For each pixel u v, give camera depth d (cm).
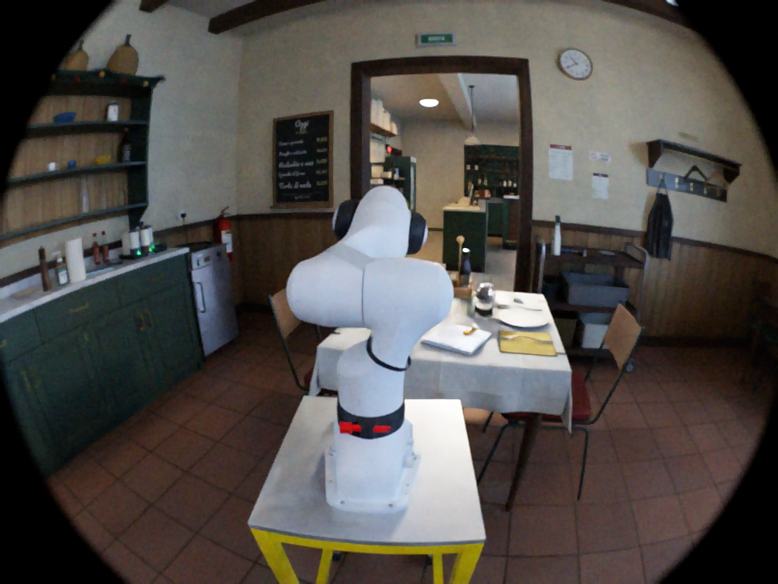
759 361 193.2
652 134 225.2
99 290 151.2
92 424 138.9
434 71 276.1
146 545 90.2
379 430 56.2
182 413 189.9
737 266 223.6
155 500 117.6
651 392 201.8
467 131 896.9
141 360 184.6
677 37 182.1
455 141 912.8
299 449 67.6
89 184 169.5
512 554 104.9
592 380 229.4
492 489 143.2
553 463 155.0
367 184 318.1
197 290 242.1
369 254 62.1
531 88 246.4
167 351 208.3
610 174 247.6
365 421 56.9
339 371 58.3
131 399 173.1
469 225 522.8
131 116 190.5
